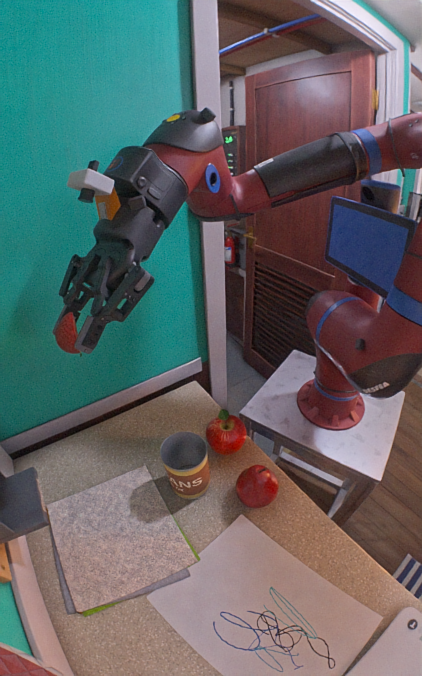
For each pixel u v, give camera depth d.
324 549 0.376
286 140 1.122
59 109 0.309
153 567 0.358
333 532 0.398
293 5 0.507
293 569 0.354
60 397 0.554
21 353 0.463
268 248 1.533
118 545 0.384
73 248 0.438
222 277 0.639
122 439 0.577
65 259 0.439
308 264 1.325
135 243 0.289
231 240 1.850
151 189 0.282
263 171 0.412
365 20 0.438
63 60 0.266
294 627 0.278
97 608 0.298
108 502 0.449
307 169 0.394
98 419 0.641
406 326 0.369
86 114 0.336
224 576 0.353
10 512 0.294
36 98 0.280
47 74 0.267
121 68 0.319
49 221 0.393
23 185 0.341
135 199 0.274
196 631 0.281
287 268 1.452
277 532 0.409
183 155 0.296
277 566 0.361
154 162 0.275
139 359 0.631
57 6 0.202
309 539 0.393
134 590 0.325
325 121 0.915
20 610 0.231
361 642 0.240
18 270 0.398
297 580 0.339
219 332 0.717
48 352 0.496
